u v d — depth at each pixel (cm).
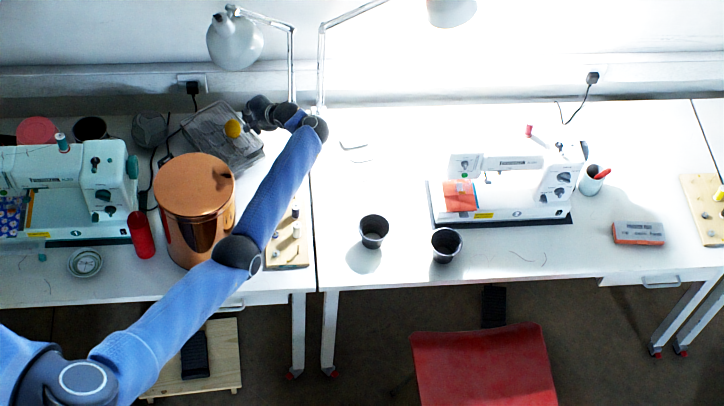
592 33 272.6
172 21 250.5
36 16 243.8
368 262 251.6
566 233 262.6
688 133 288.1
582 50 278.8
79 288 239.9
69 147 232.3
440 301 330.3
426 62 272.3
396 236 257.2
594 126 286.5
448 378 264.4
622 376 319.4
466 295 332.6
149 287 241.7
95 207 237.0
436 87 286.6
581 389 315.3
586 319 331.1
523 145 245.2
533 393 263.9
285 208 221.7
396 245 255.5
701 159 282.4
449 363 267.0
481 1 256.4
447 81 278.5
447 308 329.0
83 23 247.7
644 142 284.4
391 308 327.1
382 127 279.2
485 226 261.5
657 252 261.4
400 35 264.7
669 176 277.6
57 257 244.5
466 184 260.1
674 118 291.2
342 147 273.6
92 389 163.9
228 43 212.9
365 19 257.7
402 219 260.6
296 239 252.3
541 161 246.3
